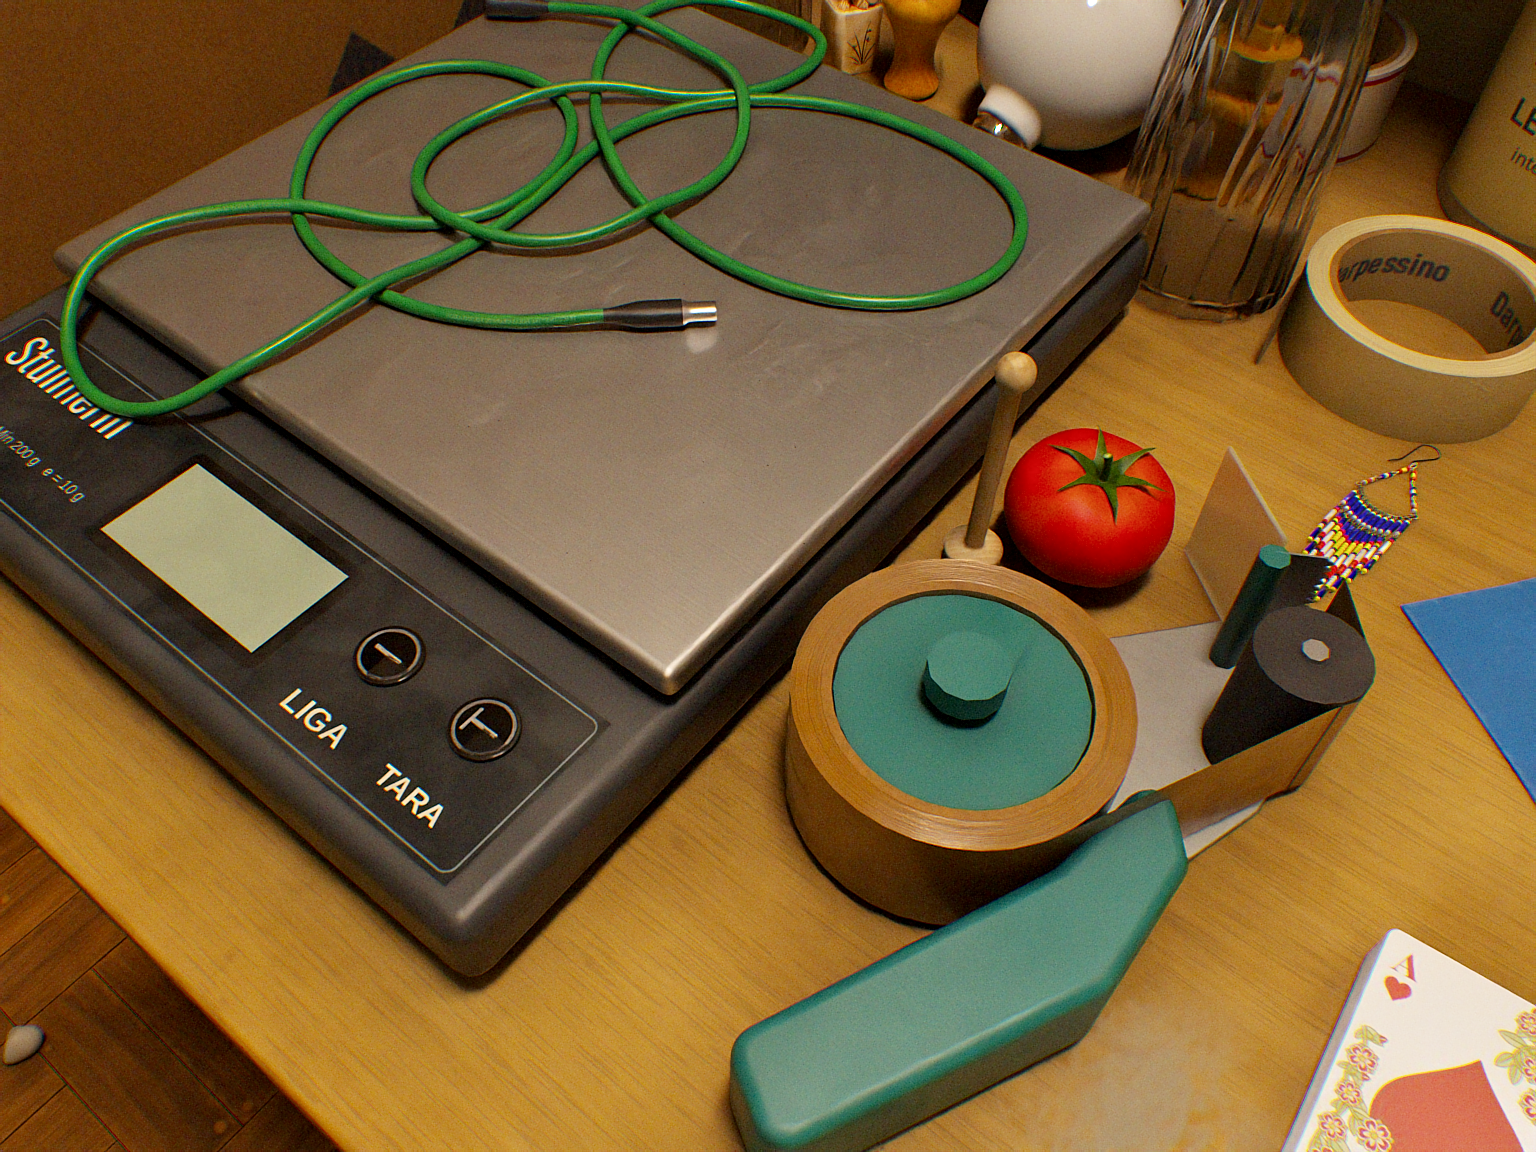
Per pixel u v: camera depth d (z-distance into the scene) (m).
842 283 0.486
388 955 0.383
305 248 0.497
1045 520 0.442
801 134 0.547
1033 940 0.342
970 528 0.441
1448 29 0.692
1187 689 0.442
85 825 0.409
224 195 0.517
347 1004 0.374
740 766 0.424
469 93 0.565
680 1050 0.367
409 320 0.472
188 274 0.487
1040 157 0.538
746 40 0.594
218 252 0.495
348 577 0.418
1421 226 0.548
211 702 0.389
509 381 0.452
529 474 0.425
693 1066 0.364
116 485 0.442
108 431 0.457
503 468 0.426
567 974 0.380
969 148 0.542
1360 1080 0.347
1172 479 0.505
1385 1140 0.337
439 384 0.451
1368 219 0.551
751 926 0.390
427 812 0.365
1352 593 0.471
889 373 0.456
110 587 0.414
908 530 0.467
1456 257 0.547
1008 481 0.463
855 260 0.495
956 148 0.534
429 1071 0.363
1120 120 0.596
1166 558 0.480
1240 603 0.424
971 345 0.466
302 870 0.400
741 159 0.536
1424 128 0.657
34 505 0.436
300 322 0.470
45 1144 1.049
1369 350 0.501
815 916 0.392
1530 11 0.549
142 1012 1.116
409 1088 0.360
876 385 0.452
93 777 0.420
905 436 0.437
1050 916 0.346
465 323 0.467
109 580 0.416
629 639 0.384
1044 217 0.513
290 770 0.374
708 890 0.397
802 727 0.370
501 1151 0.350
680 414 0.443
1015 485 0.455
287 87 0.664
